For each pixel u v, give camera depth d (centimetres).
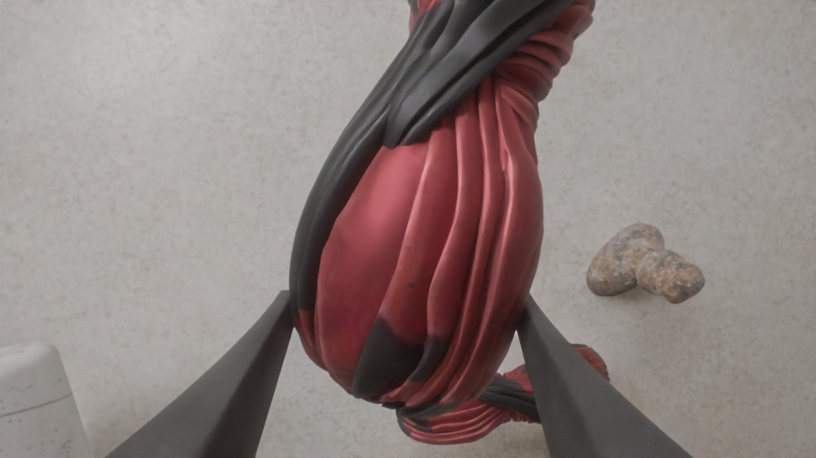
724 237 56.8
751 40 55.9
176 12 51.2
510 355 55.7
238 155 52.4
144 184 51.9
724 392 57.8
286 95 52.5
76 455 34.4
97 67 50.9
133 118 51.4
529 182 12.5
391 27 52.9
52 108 50.8
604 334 56.4
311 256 13.0
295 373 54.0
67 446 33.7
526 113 13.4
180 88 51.6
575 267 55.7
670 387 57.3
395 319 11.8
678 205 56.2
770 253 57.3
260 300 53.3
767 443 58.5
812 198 57.4
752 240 57.1
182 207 52.3
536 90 14.0
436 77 12.2
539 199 12.8
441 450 55.7
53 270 51.6
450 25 12.7
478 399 41.5
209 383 10.3
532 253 12.8
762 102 56.4
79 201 51.5
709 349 57.4
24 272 51.4
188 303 52.8
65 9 50.4
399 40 53.0
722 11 55.5
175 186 52.1
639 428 9.1
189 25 51.4
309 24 52.3
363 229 12.0
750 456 58.5
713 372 57.6
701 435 57.9
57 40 50.5
